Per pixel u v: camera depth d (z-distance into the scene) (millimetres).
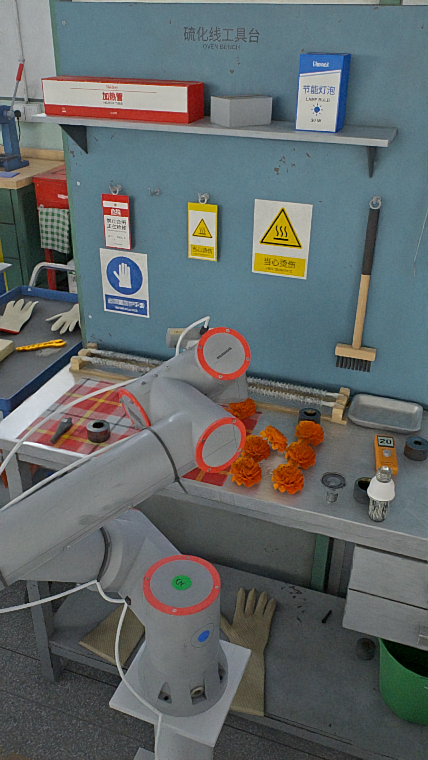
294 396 1522
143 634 1788
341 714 1591
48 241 3743
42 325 2134
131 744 1704
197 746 1099
